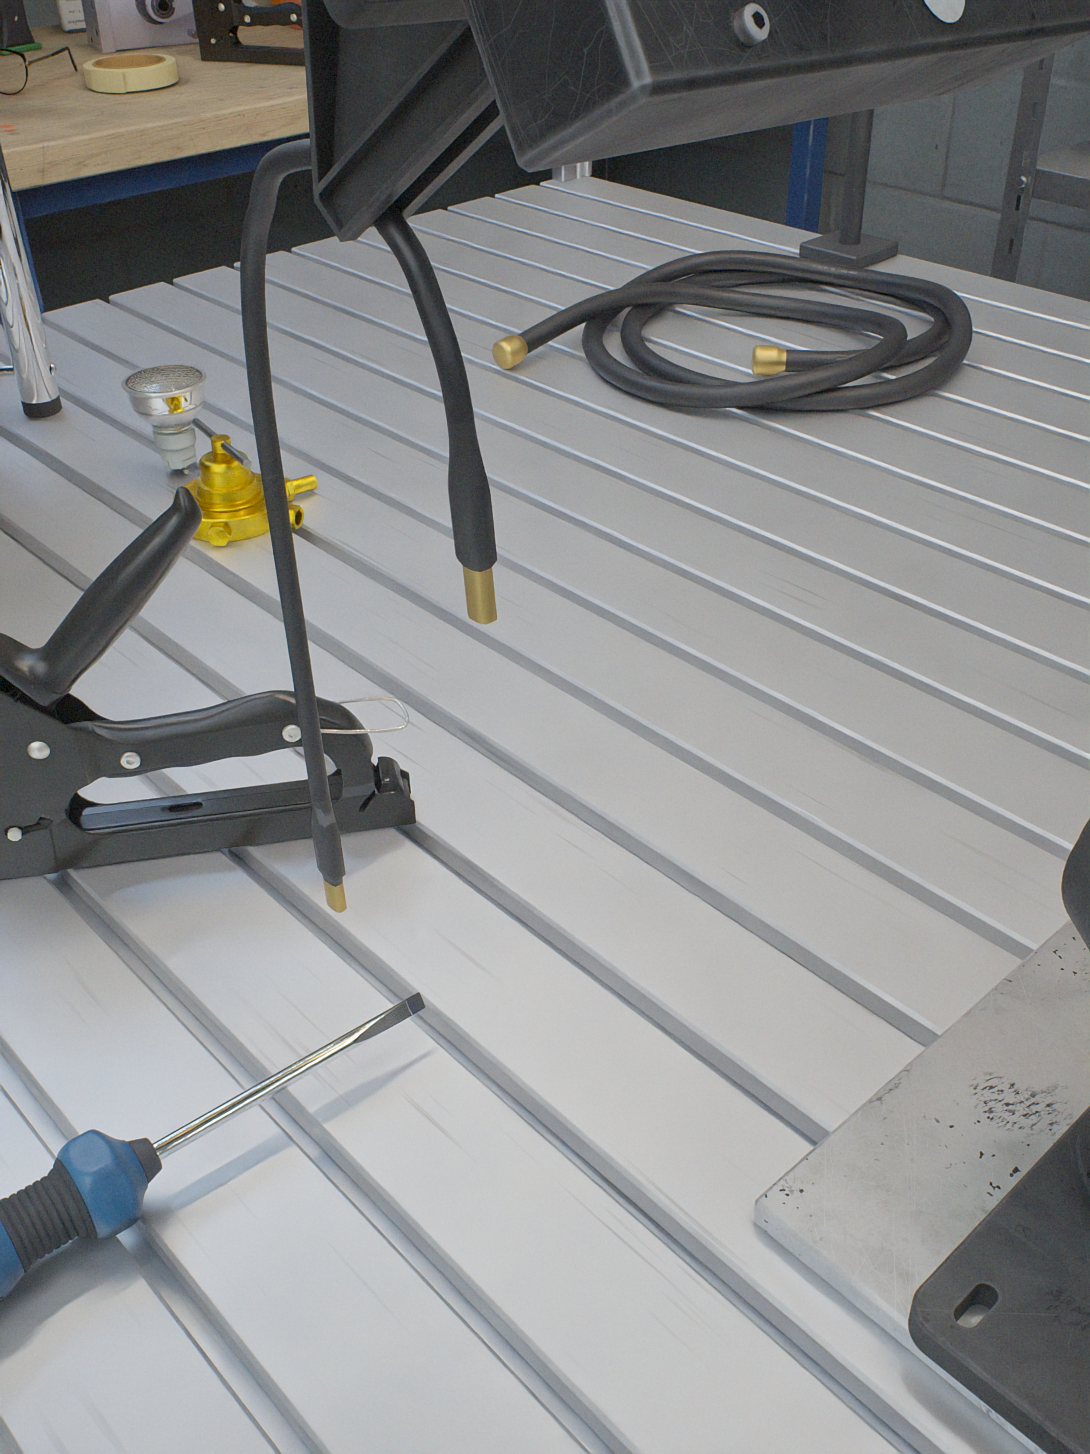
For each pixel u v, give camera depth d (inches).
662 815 23.00
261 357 14.41
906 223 89.68
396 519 31.95
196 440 35.85
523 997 19.75
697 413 36.49
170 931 21.03
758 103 7.84
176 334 42.98
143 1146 16.78
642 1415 14.81
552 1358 15.35
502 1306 15.88
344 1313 15.85
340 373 39.41
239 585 30.03
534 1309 15.84
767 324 41.81
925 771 23.83
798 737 24.68
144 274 88.07
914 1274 15.60
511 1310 15.83
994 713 25.21
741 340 40.77
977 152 83.94
